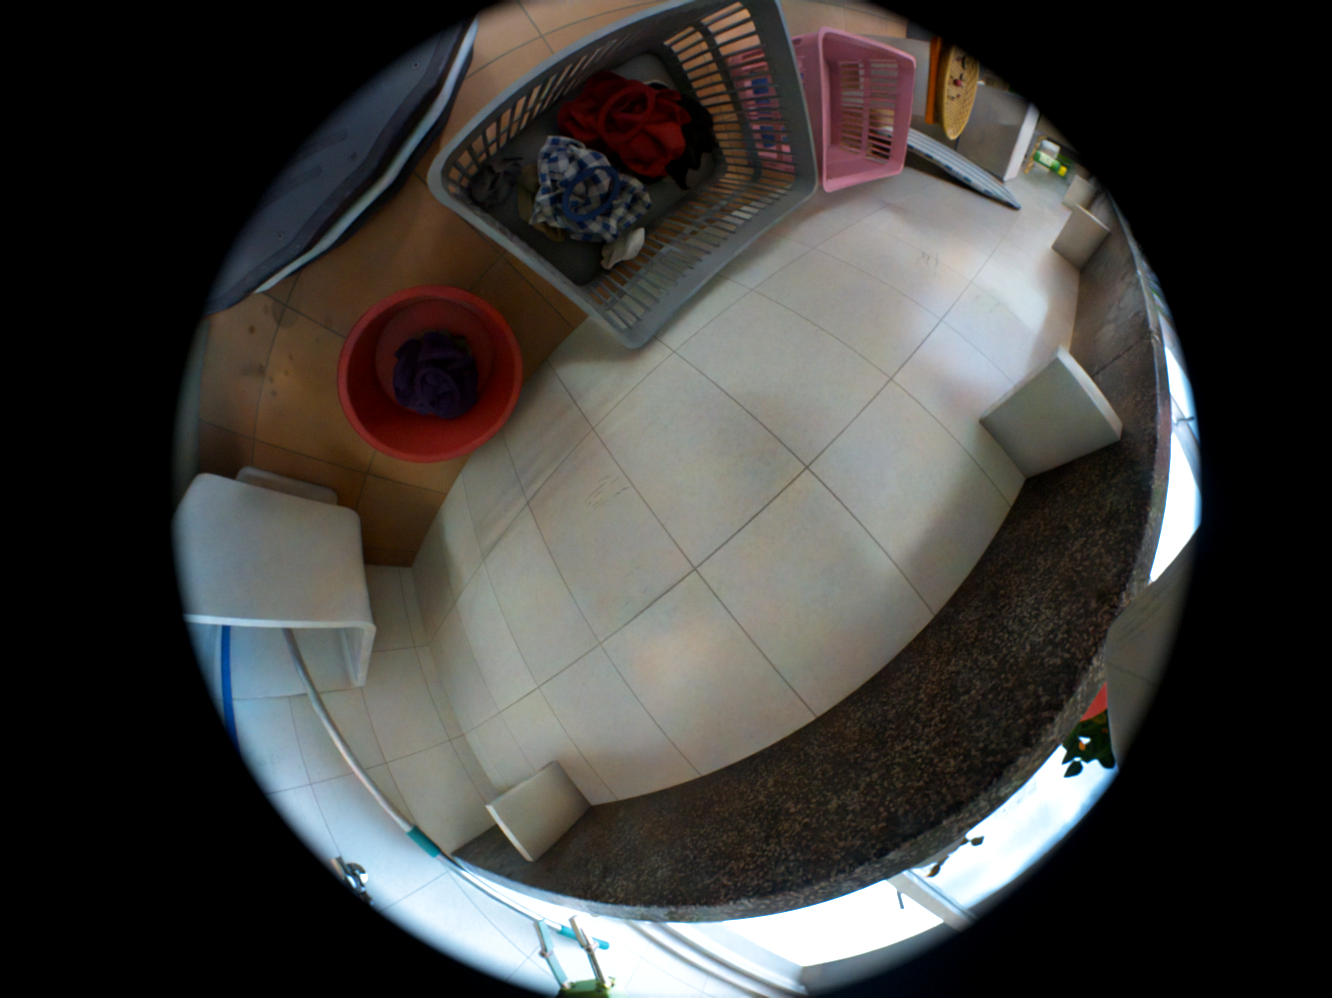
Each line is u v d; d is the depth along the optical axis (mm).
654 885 93
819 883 51
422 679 455
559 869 128
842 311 355
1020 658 86
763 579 319
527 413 542
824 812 112
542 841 183
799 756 204
